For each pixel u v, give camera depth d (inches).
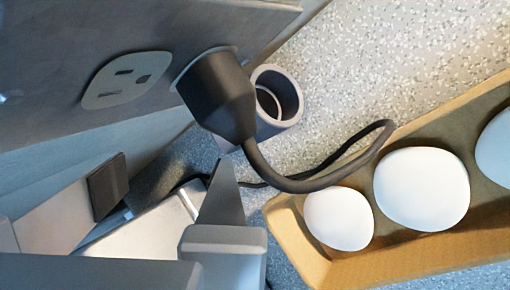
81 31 2.78
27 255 2.66
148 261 2.70
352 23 10.65
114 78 3.84
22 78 2.92
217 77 4.79
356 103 11.66
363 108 11.60
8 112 3.30
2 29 2.30
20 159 8.94
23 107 3.37
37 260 2.61
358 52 10.92
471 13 8.97
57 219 4.16
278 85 12.29
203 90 4.88
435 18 9.44
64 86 3.45
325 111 12.41
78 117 4.36
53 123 4.11
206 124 5.20
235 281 3.20
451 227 11.55
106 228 63.92
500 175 9.54
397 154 10.94
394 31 10.11
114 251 12.93
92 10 2.62
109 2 2.65
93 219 5.07
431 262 10.95
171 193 16.64
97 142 11.35
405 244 12.69
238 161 15.84
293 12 5.32
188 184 16.67
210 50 4.72
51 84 3.27
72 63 3.14
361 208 12.46
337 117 12.25
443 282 12.77
